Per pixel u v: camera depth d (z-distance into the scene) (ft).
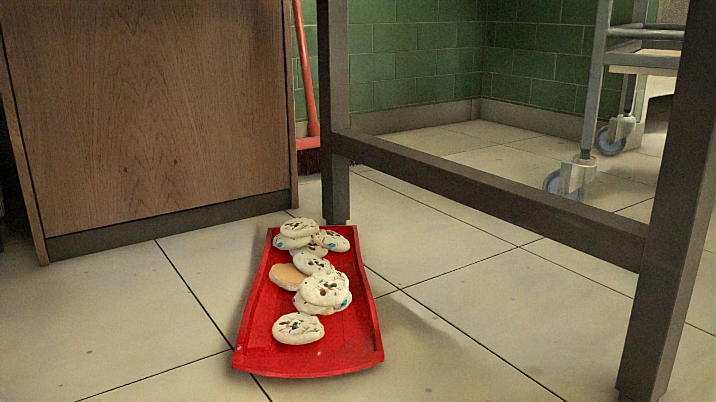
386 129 6.538
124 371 2.316
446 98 6.953
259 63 3.664
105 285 3.042
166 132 3.448
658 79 6.082
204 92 3.511
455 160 5.447
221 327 2.644
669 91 6.303
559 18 6.040
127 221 3.526
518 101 6.784
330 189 3.642
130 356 2.418
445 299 2.887
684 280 1.810
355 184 4.741
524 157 5.545
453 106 7.046
